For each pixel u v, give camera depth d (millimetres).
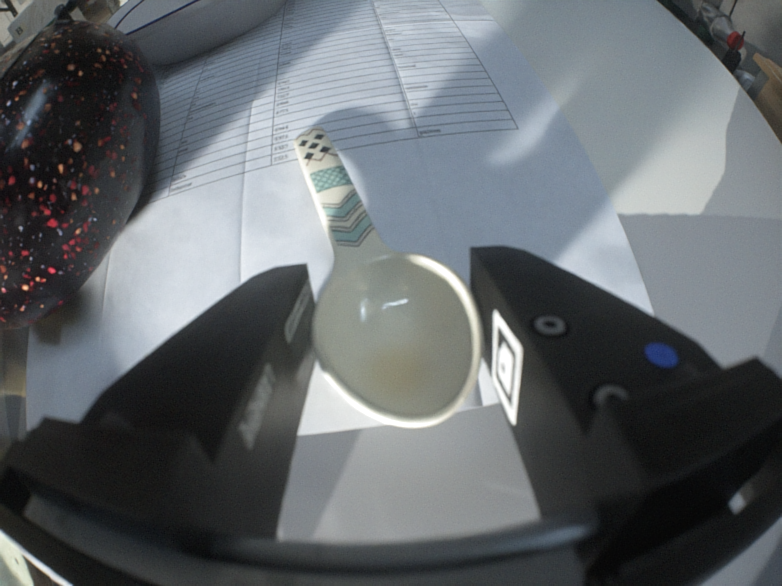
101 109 83
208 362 61
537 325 61
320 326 101
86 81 75
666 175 131
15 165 60
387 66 160
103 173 93
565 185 130
